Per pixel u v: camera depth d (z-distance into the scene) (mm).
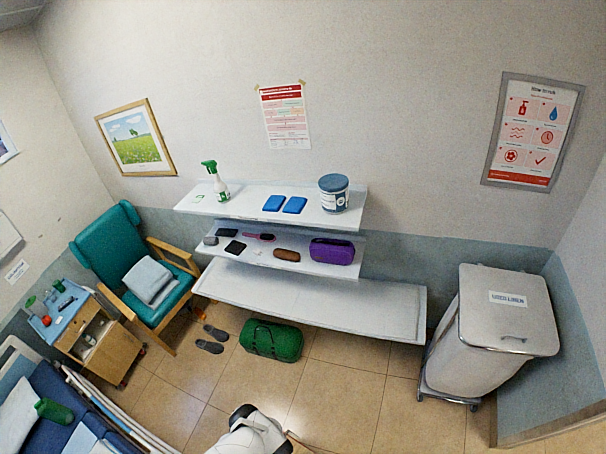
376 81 843
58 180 1557
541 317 800
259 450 513
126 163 1641
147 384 1752
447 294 1427
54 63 1218
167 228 2021
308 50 845
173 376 1801
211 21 856
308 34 804
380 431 1326
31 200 1365
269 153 1219
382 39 736
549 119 653
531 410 829
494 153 830
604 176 613
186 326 2170
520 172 825
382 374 1617
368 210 1242
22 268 1321
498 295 938
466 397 1256
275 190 1290
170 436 1427
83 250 1616
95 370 1464
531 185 833
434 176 1002
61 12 936
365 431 1345
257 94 1032
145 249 2224
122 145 1528
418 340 1198
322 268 1276
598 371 511
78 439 886
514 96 670
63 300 1432
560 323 812
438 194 1048
